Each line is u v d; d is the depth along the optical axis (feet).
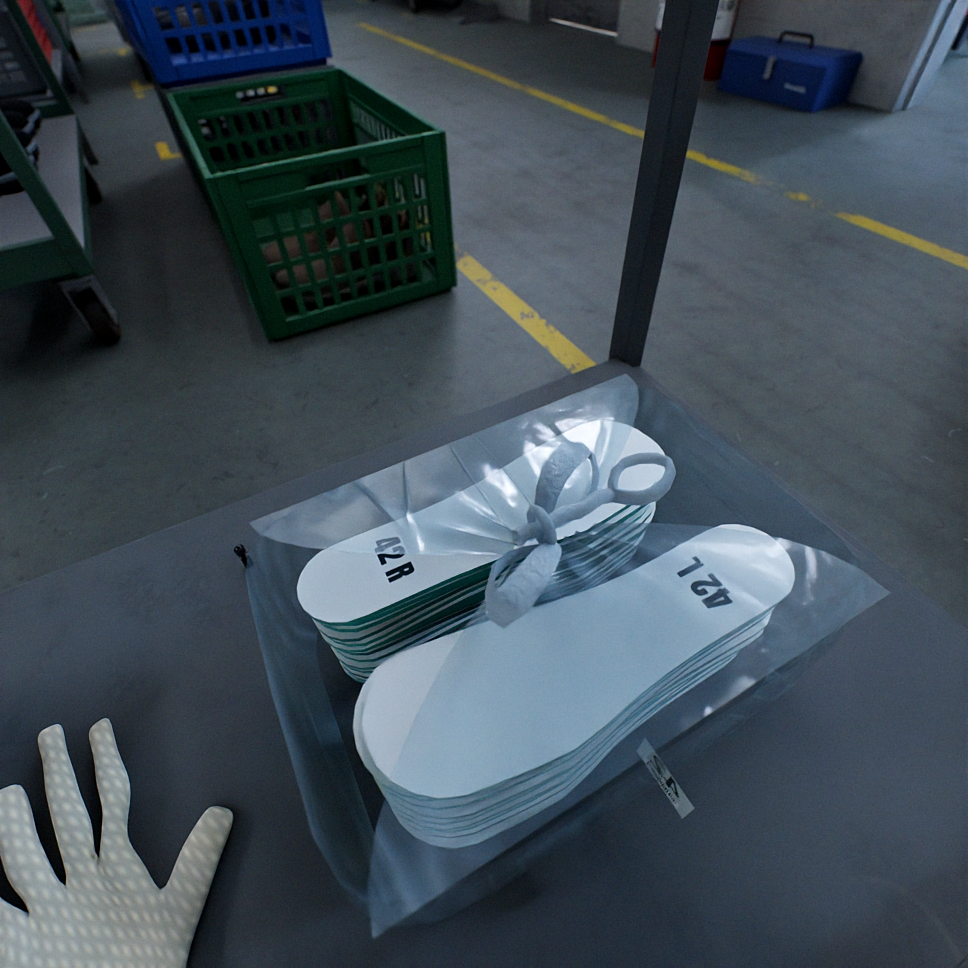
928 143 5.372
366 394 3.022
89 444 2.830
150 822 1.112
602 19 9.615
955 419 2.712
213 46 4.637
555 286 3.746
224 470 2.663
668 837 1.060
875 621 1.344
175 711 1.261
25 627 1.423
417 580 1.097
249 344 3.404
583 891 1.009
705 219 4.381
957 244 3.942
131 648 1.372
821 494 2.421
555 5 10.492
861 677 1.253
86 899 1.016
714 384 2.967
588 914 0.986
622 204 4.642
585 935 0.967
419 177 3.557
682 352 3.176
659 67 1.458
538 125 6.231
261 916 1.002
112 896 1.013
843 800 1.090
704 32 1.375
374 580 1.101
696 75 1.443
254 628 1.396
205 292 3.875
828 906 0.981
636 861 1.036
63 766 1.146
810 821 1.069
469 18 10.891
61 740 1.194
